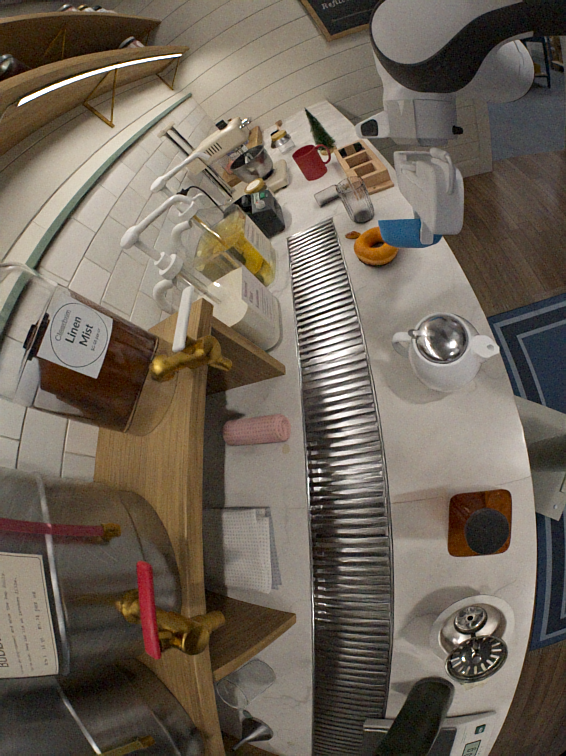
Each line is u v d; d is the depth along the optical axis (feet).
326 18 1.751
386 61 0.324
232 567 1.297
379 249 1.482
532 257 3.202
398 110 0.592
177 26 1.744
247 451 1.682
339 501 1.267
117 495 0.757
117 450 1.107
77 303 0.663
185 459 0.833
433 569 0.890
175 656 0.564
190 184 2.628
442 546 0.915
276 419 1.501
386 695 0.648
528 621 0.499
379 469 1.219
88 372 0.665
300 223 2.195
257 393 1.798
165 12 1.417
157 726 0.307
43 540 0.410
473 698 0.400
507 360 3.162
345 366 1.686
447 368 0.892
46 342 0.553
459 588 0.783
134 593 0.498
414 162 0.781
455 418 1.094
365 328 1.523
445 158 0.564
